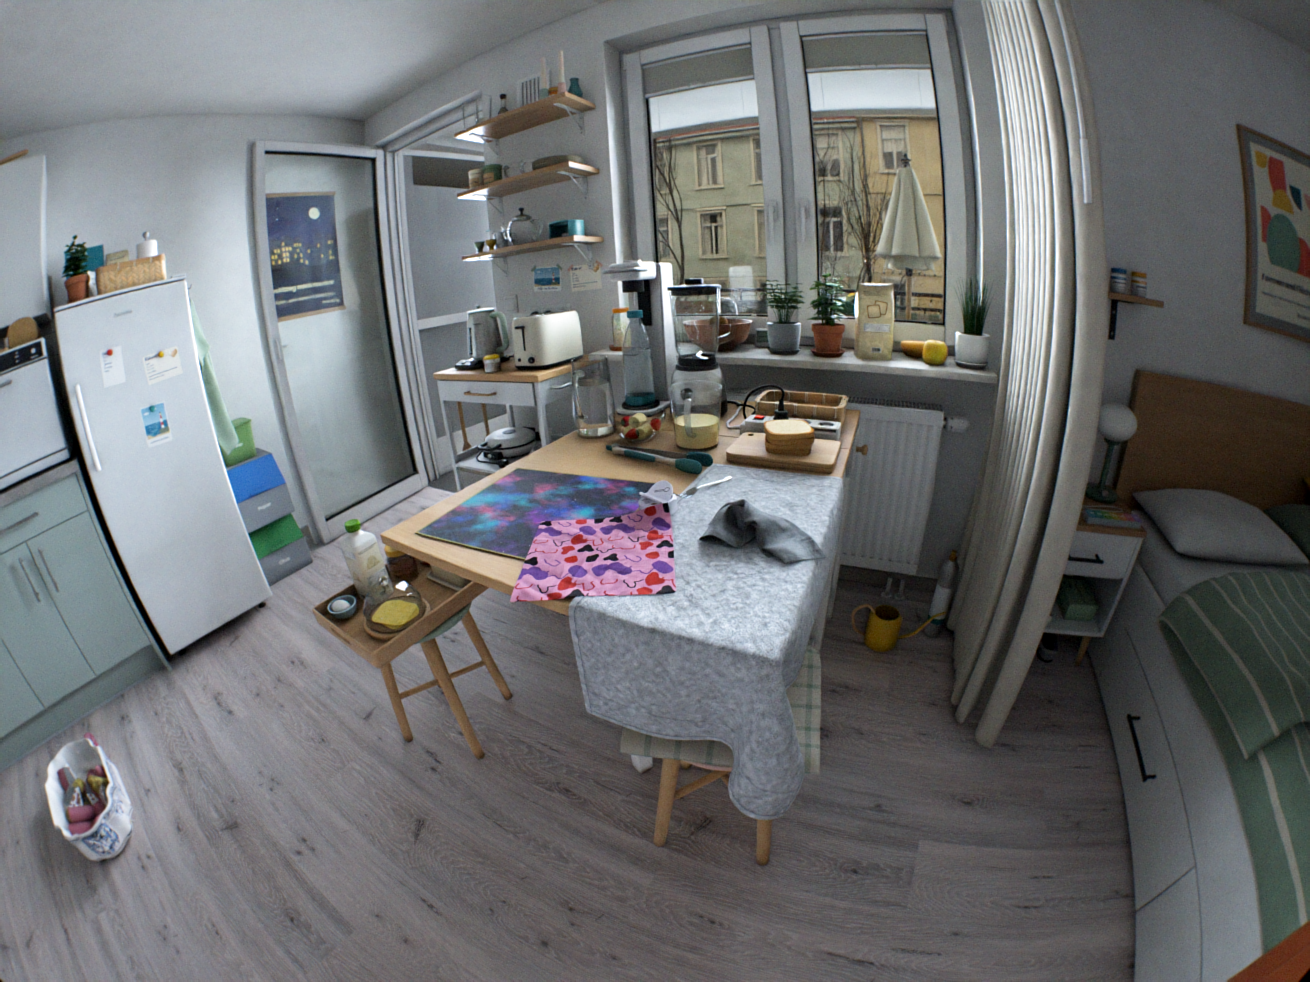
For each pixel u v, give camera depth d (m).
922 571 1.641
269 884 0.607
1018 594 0.882
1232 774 0.294
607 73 1.557
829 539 0.751
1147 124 0.765
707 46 1.429
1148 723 0.661
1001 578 0.936
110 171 1.026
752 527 0.712
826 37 1.247
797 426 1.010
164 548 1.215
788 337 1.489
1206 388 0.891
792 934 0.621
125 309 1.003
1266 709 0.286
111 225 1.121
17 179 0.518
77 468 0.889
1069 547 0.735
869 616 1.415
